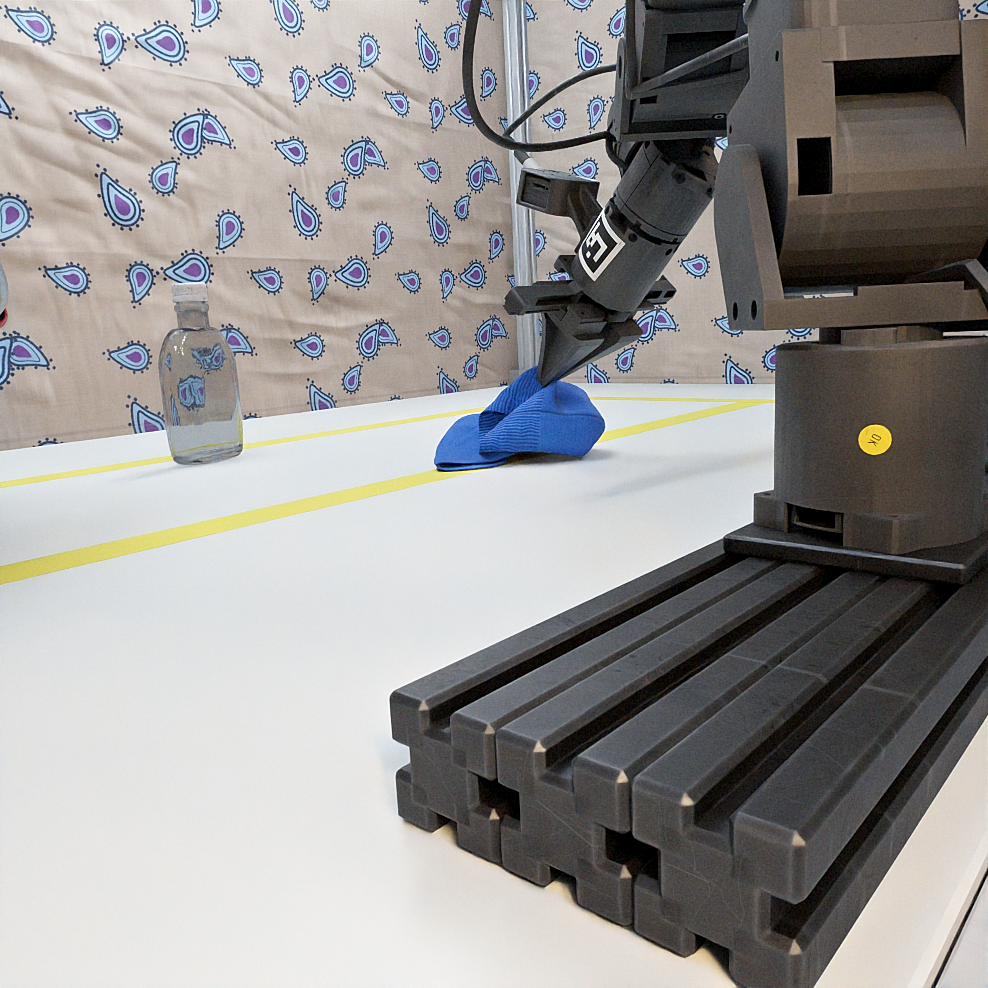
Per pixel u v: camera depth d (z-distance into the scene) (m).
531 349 1.550
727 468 0.598
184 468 0.731
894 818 0.160
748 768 0.151
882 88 0.268
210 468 0.724
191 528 0.492
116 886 0.169
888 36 0.246
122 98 0.993
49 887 0.170
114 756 0.223
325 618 0.324
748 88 0.278
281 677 0.270
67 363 0.974
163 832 0.187
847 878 0.143
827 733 0.153
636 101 0.491
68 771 0.217
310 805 0.195
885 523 0.241
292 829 0.186
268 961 0.147
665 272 1.376
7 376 0.928
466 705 0.184
